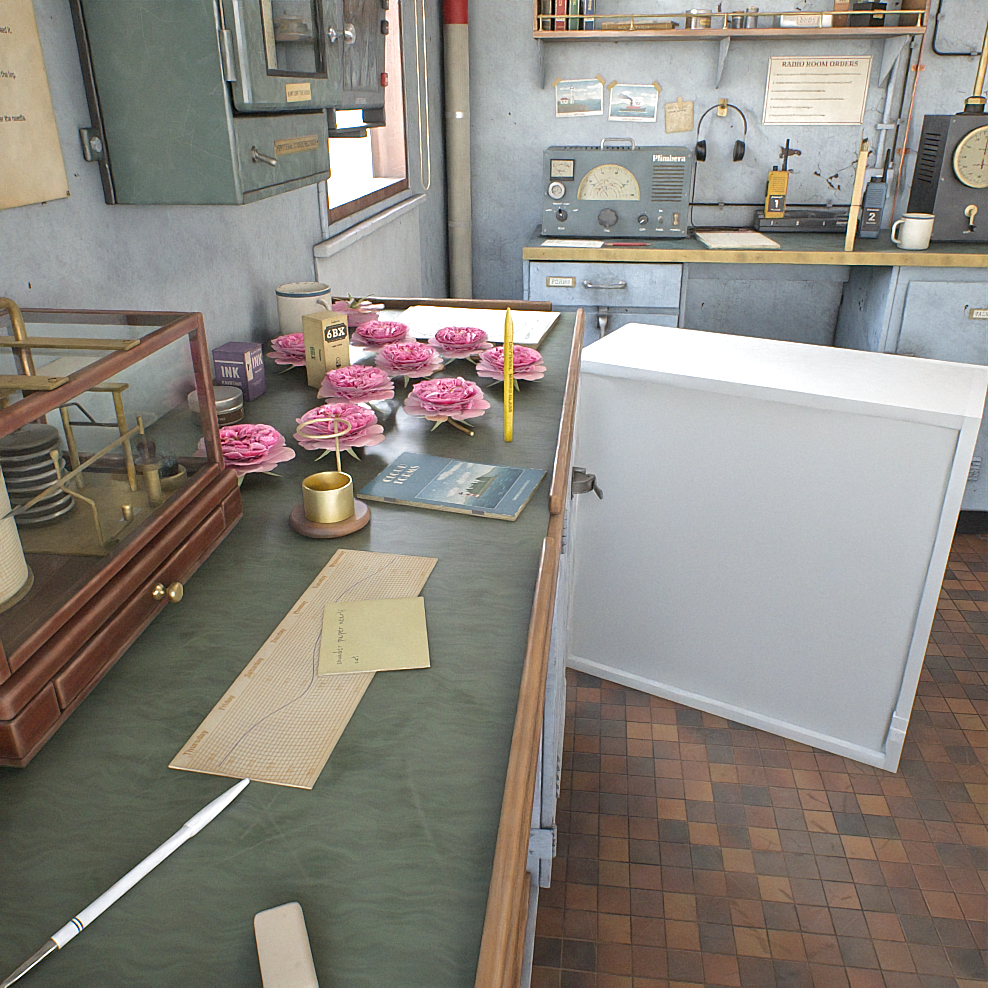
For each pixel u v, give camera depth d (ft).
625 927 4.715
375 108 4.563
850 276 9.158
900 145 8.813
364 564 2.359
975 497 8.582
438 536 2.515
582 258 8.036
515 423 3.378
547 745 4.179
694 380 5.477
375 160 7.434
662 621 6.328
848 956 4.552
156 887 1.403
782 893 4.912
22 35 2.542
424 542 2.482
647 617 6.381
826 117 8.776
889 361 5.753
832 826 5.360
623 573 6.345
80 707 1.817
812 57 8.574
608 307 8.268
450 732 1.742
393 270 7.143
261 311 4.457
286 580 2.290
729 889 4.938
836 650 5.729
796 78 8.665
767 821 5.399
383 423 3.383
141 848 1.476
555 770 4.612
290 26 3.673
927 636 5.331
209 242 3.833
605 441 6.020
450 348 4.138
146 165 2.948
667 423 5.739
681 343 6.186
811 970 4.480
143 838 1.495
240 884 1.408
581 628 6.725
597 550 6.385
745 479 5.610
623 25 8.147
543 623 2.001
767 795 5.599
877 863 5.101
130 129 2.905
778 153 8.975
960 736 6.106
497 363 3.725
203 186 2.954
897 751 5.697
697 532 5.922
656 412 5.749
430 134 8.493
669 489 5.909
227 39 2.729
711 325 9.779
